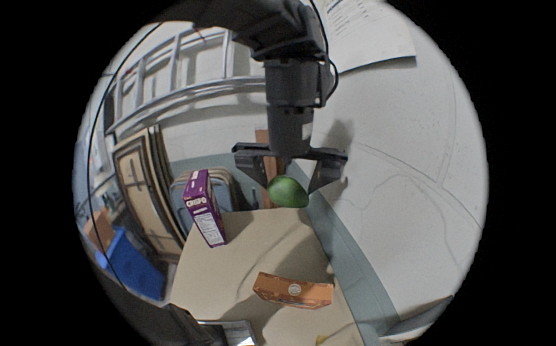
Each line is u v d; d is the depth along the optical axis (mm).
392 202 125
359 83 140
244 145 174
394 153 116
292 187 211
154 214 643
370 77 113
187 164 750
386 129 121
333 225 291
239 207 1007
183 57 367
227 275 262
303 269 288
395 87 81
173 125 596
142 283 326
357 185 201
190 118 611
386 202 136
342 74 170
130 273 256
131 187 518
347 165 225
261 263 306
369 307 115
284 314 178
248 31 50
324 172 161
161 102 440
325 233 336
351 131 197
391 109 102
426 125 60
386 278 108
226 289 225
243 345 84
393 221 121
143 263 455
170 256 812
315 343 99
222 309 173
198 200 255
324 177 158
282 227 431
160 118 538
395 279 91
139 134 424
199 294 192
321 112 291
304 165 478
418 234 77
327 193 317
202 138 694
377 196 154
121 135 428
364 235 179
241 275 268
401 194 110
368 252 163
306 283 159
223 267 282
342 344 79
